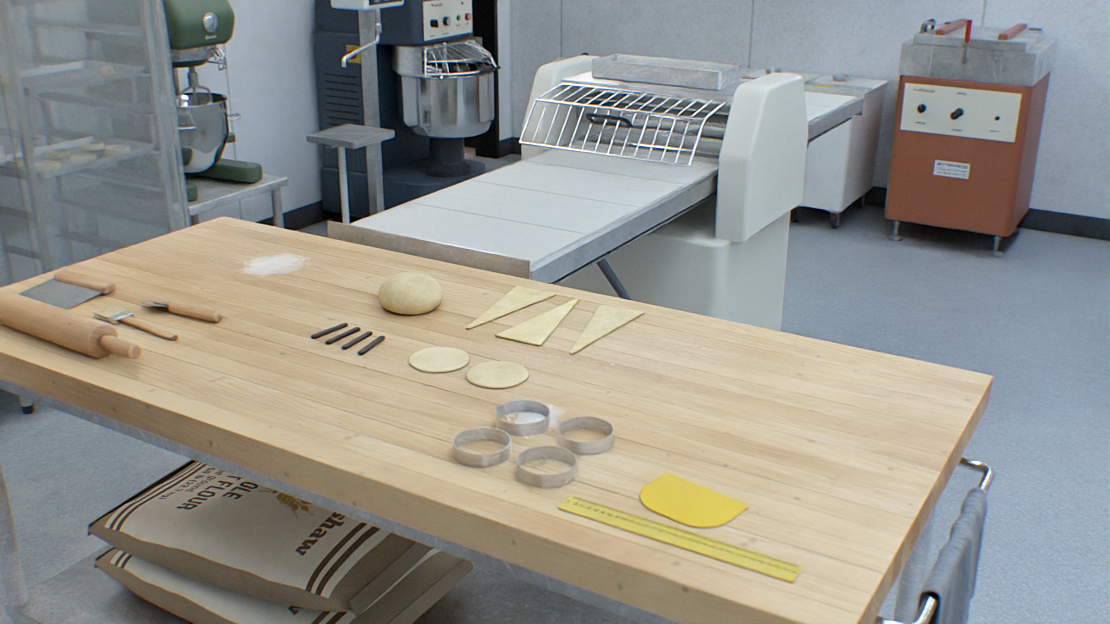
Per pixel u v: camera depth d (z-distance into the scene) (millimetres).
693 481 1462
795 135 3219
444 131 5187
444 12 5162
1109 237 5455
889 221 5759
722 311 3105
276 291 2136
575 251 2410
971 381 1759
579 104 3083
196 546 2052
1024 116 4933
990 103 4980
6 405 3694
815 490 1441
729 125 2981
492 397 1699
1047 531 2992
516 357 1842
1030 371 3984
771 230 3333
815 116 3768
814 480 1465
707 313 3096
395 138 5495
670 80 3166
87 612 2208
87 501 3122
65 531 2976
